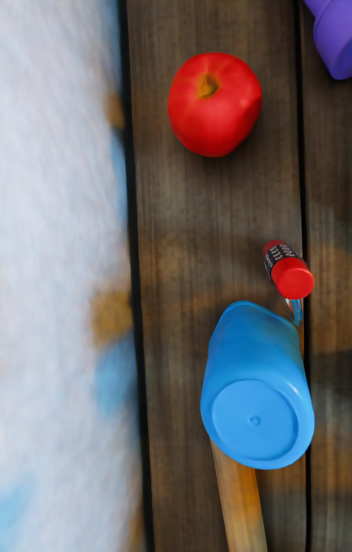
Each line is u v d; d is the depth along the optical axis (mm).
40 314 132
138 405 242
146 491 253
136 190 221
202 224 205
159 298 220
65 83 155
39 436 129
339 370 181
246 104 143
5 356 112
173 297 216
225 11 190
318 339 184
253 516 177
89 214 176
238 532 179
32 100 130
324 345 183
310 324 185
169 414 224
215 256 203
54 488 137
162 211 215
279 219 187
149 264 221
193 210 206
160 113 210
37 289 131
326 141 175
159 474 230
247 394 103
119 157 220
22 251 122
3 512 108
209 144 158
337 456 184
